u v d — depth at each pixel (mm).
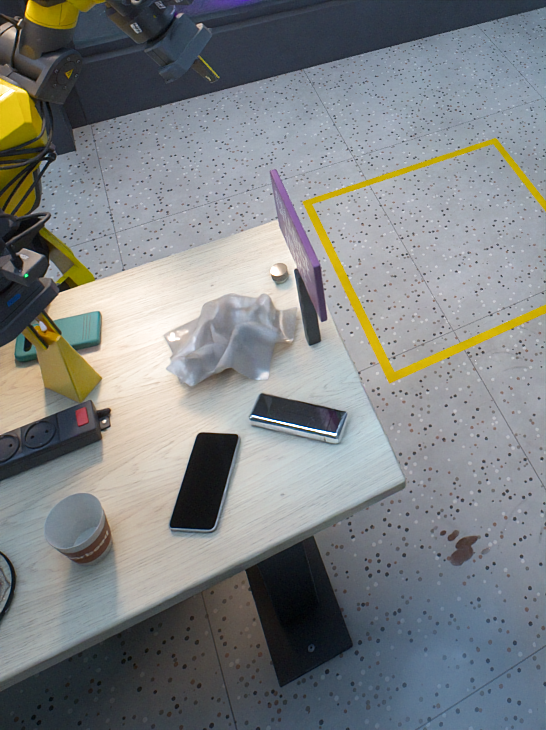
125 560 1093
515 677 1798
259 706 1714
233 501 1170
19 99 1386
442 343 2480
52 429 1191
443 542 2018
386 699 1745
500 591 1938
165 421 1257
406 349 2453
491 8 3881
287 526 1149
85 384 1269
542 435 2267
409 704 1741
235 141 3120
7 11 2566
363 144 3164
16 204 1444
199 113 3233
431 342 2480
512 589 1944
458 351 2461
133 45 3070
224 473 1191
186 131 3143
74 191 2849
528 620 1893
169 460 1209
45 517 1128
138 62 3076
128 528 1127
